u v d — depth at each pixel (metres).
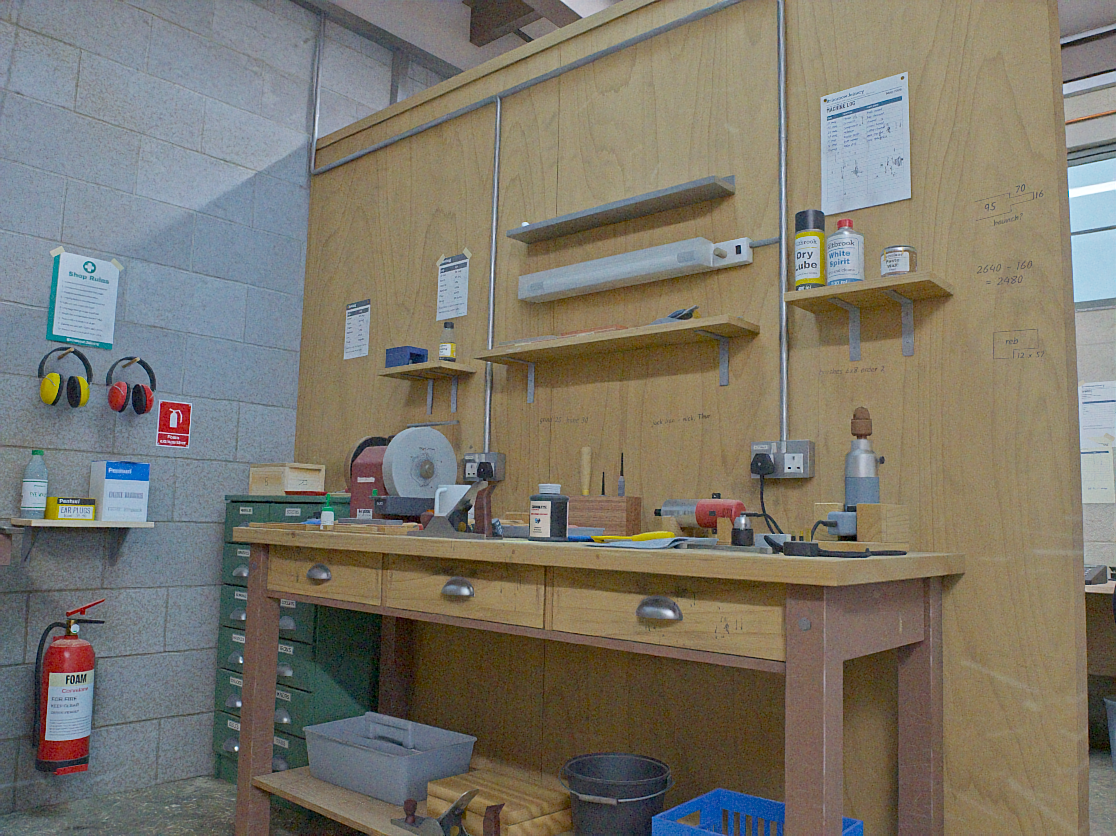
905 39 1.995
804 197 2.127
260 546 2.491
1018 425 1.761
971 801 1.745
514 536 2.193
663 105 2.440
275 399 3.437
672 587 1.599
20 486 2.745
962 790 1.758
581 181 2.614
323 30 3.643
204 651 3.165
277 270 3.473
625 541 1.759
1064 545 1.684
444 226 3.011
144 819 2.666
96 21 2.989
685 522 2.055
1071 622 1.662
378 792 2.259
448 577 1.993
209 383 3.238
